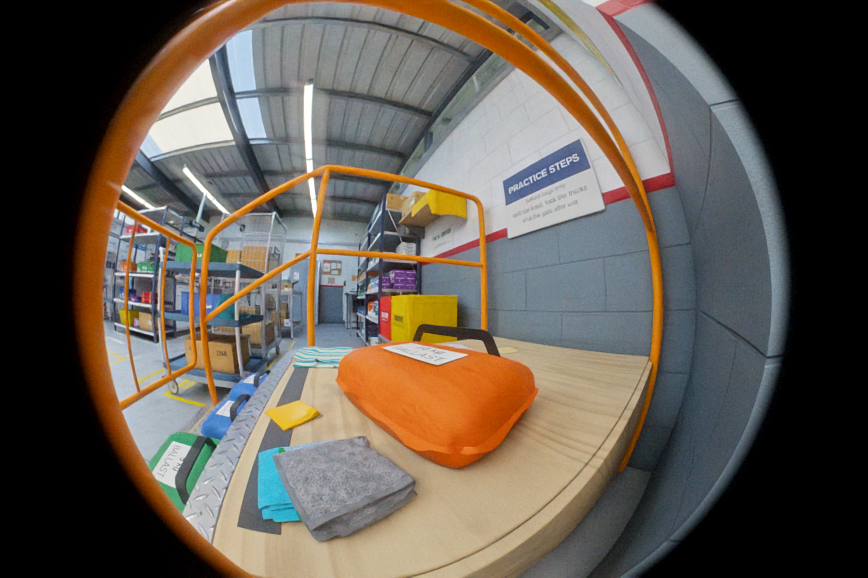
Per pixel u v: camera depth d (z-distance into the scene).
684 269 0.344
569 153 0.743
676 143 0.151
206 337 0.573
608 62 0.247
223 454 0.115
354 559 0.053
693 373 0.224
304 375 0.497
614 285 0.622
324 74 1.456
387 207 2.253
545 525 0.085
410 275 2.330
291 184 0.808
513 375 0.298
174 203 2.625
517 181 1.078
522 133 1.015
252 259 1.649
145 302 0.914
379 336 1.982
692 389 0.192
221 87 0.724
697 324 0.266
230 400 0.363
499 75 1.036
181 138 1.096
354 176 4.049
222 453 0.115
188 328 1.845
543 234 0.957
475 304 1.456
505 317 1.189
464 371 0.287
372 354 0.392
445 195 1.491
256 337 1.649
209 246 0.605
